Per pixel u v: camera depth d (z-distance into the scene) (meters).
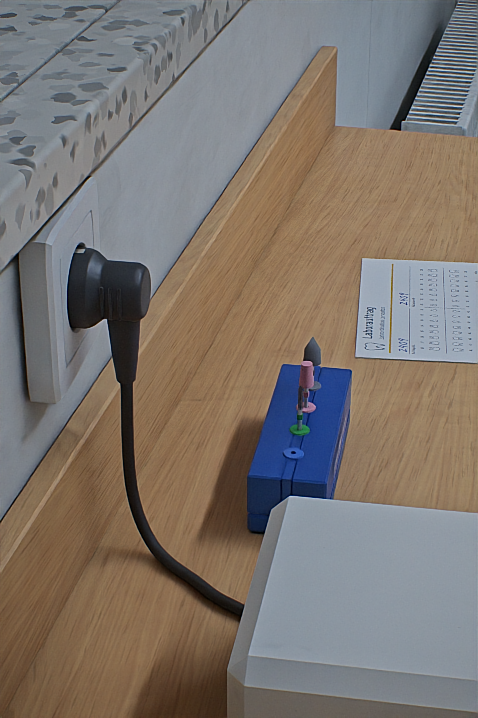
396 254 1.084
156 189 0.857
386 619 0.586
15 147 0.567
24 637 0.673
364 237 1.110
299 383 0.814
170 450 0.851
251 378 0.924
